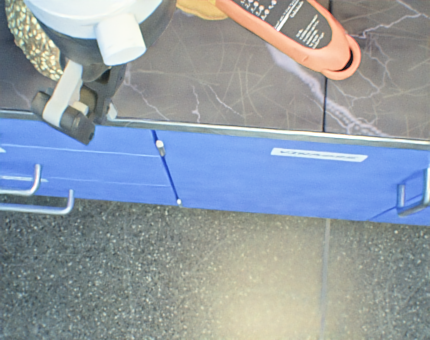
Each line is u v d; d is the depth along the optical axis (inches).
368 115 31.63
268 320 65.62
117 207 66.82
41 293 65.98
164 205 66.83
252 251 66.32
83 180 51.55
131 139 36.11
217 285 65.99
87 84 19.07
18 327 65.64
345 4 32.19
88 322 65.67
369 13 32.14
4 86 31.85
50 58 30.78
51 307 65.83
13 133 36.90
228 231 66.53
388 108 31.66
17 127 35.37
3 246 66.47
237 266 66.18
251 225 66.59
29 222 66.70
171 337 65.49
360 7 32.18
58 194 60.77
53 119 17.45
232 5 30.94
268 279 66.03
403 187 42.95
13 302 65.90
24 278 66.13
